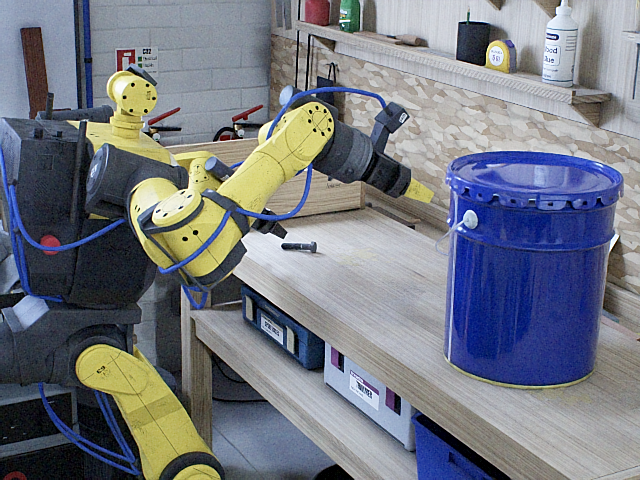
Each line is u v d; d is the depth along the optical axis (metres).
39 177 1.924
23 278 1.995
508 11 2.761
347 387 2.672
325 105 1.799
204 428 3.390
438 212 3.096
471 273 1.993
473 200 1.946
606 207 1.938
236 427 3.762
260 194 1.653
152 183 1.760
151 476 2.270
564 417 1.903
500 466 1.864
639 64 2.382
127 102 1.994
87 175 1.938
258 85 4.009
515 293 1.952
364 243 2.785
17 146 1.917
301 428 2.722
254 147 3.286
